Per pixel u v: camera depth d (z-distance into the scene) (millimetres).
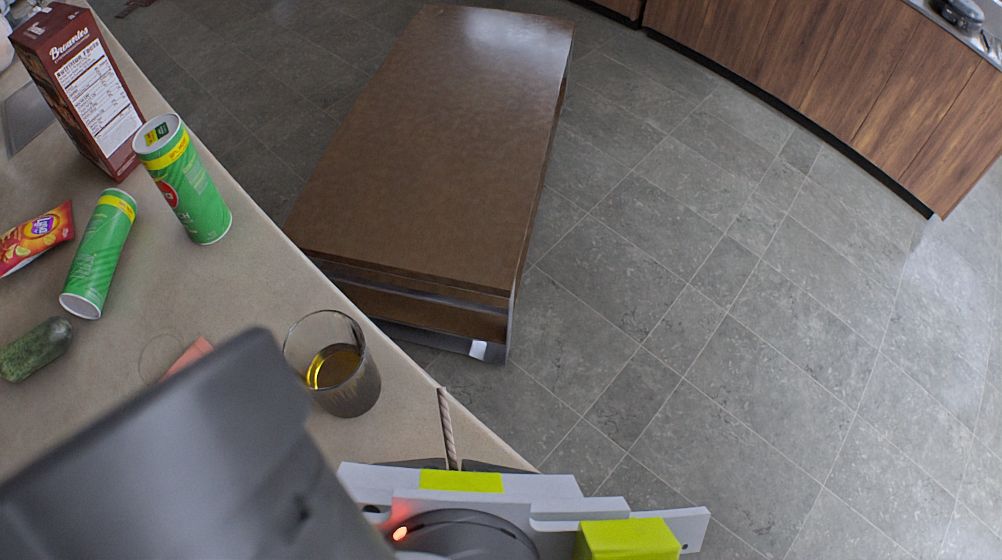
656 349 1555
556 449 1382
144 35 2621
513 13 1783
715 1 2023
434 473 166
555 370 1511
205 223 576
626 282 1682
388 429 494
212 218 581
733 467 1350
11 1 1209
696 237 1795
